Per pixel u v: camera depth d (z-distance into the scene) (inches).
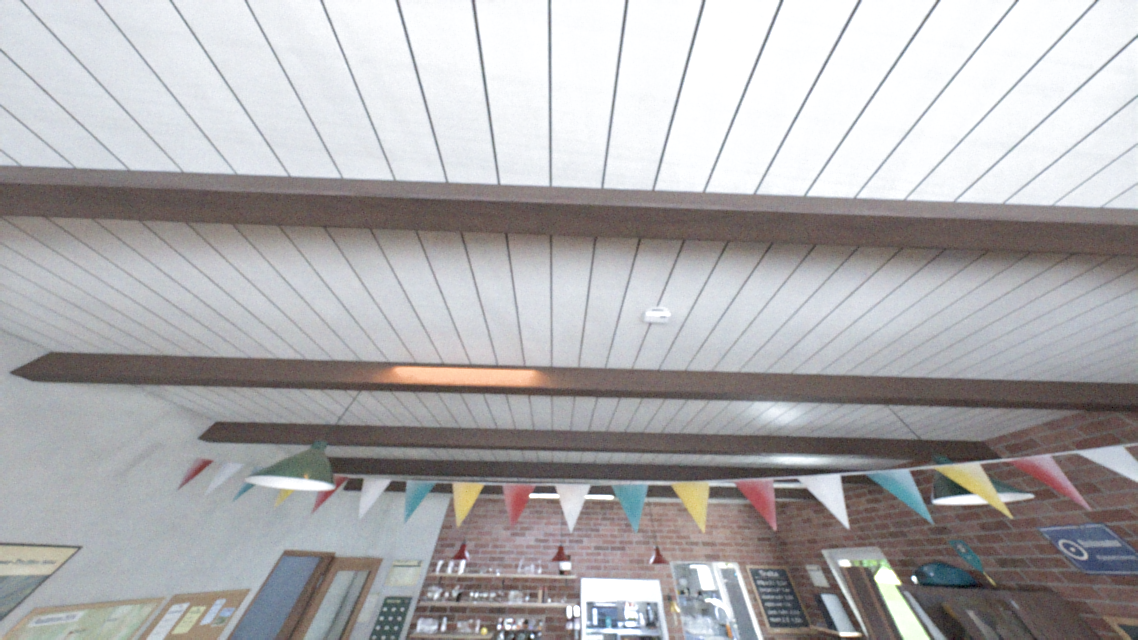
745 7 22.21
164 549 80.88
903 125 27.96
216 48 24.41
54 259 42.12
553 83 25.88
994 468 92.03
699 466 123.40
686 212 28.81
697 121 27.95
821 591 148.64
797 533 165.39
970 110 26.96
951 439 94.59
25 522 59.43
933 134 28.48
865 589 108.50
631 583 160.36
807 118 27.63
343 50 24.42
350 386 58.78
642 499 54.90
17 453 58.12
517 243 38.90
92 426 67.25
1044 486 82.38
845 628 129.98
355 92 26.56
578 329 52.96
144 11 22.80
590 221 29.72
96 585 69.16
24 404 58.58
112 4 22.54
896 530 117.50
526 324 52.07
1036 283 42.99
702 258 40.37
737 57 24.40
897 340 54.15
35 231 38.53
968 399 59.52
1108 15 22.26
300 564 163.66
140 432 74.99
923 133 28.43
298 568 162.28
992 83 25.44
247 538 102.61
